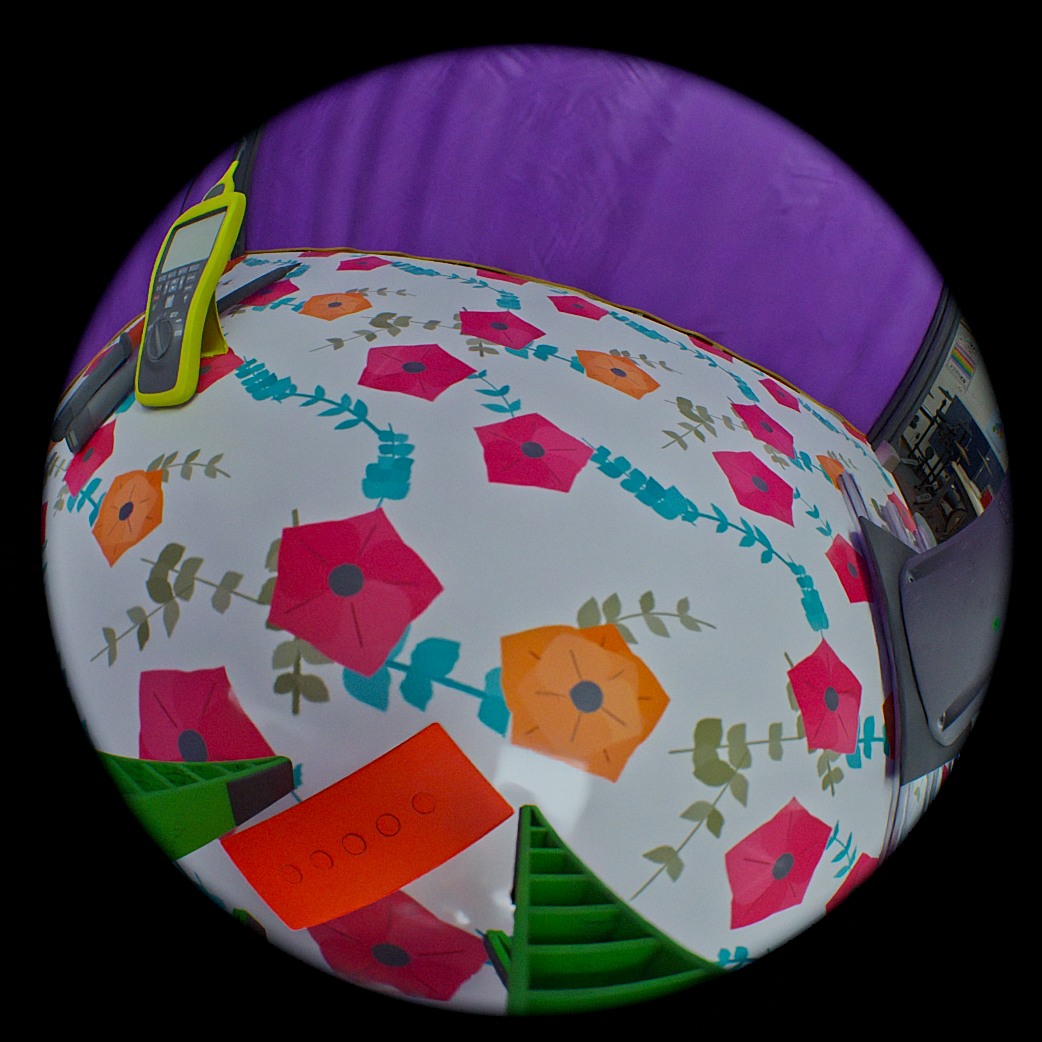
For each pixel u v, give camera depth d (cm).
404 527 23.2
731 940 10.4
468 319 40.9
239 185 35.1
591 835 15.1
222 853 9.4
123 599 14.8
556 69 24.3
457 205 45.7
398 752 9.6
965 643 16.5
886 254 30.3
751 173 32.0
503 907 12.1
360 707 16.7
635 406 36.8
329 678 17.1
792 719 20.6
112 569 15.4
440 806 8.9
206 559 18.5
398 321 38.0
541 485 27.6
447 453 27.5
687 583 25.4
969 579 17.9
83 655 11.1
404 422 28.5
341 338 34.3
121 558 16.1
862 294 38.7
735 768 18.1
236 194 17.3
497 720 17.9
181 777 5.9
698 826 15.8
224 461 22.8
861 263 34.8
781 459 39.0
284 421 26.2
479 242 50.7
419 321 38.7
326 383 29.7
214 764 7.4
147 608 15.4
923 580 24.5
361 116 31.5
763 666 22.7
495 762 16.6
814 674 23.0
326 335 34.3
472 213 47.0
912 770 15.5
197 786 5.6
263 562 19.6
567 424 32.5
